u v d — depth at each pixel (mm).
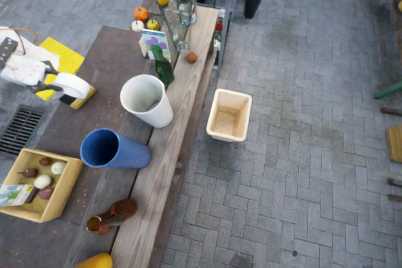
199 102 823
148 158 474
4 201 576
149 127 533
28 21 1982
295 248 1279
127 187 478
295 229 1318
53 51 957
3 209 604
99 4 2072
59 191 636
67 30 1944
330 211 1358
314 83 1725
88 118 797
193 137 769
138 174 489
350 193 1400
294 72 1767
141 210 459
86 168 725
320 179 1439
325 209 1362
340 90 1700
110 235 441
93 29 1947
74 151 748
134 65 890
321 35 1921
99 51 918
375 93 1665
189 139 766
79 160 702
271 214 1353
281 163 1476
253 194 1396
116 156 308
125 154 338
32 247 635
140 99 480
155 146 514
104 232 419
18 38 739
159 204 464
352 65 1795
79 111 808
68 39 1898
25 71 535
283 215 1348
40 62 564
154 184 480
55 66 910
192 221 1335
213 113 1263
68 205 680
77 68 924
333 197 1391
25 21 1981
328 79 1740
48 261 622
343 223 1332
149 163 498
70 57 944
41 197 620
